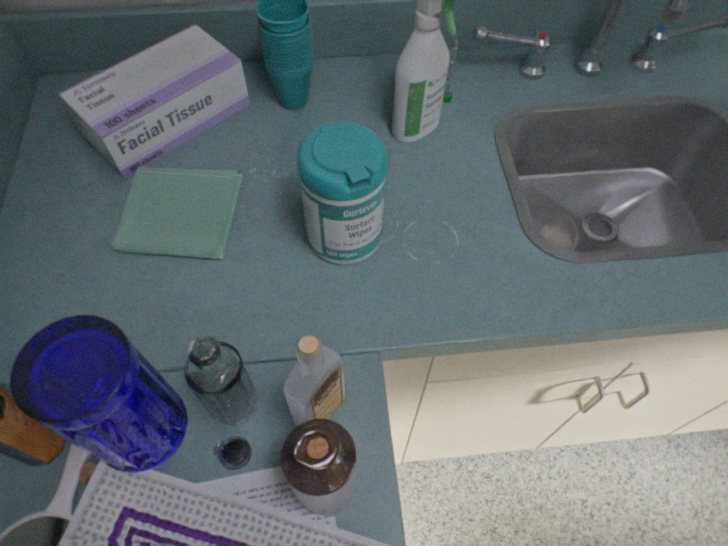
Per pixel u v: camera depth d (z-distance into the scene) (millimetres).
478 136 879
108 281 735
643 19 969
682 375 986
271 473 613
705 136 938
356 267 751
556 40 988
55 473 610
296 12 809
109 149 771
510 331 706
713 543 1373
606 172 1032
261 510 591
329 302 724
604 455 1478
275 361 682
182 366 676
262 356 684
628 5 942
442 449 1283
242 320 708
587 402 1080
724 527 1392
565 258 759
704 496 1429
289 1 801
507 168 840
